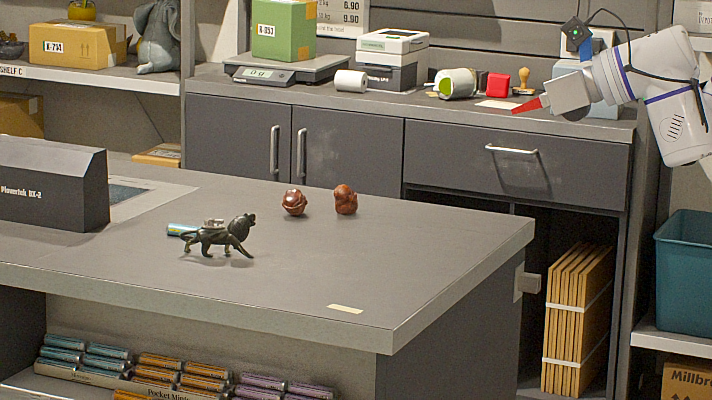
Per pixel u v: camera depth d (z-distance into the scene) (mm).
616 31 4207
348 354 2531
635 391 4383
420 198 4284
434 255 2650
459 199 4515
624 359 4022
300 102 4213
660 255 3946
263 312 2352
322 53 4545
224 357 2633
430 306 2411
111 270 2510
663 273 3956
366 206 2958
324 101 4182
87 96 4997
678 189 4258
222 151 4348
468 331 2660
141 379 2632
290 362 2580
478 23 4366
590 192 3926
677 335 3979
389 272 2546
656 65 2593
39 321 2754
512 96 4241
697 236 4220
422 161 4100
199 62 4747
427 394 2497
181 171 3190
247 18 4658
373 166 4163
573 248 4285
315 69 4274
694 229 4221
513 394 2986
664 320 3993
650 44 2603
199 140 4371
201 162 4385
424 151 4091
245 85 4281
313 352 2557
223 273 2513
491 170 4024
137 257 2585
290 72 4291
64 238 2683
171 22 4489
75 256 2580
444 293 2467
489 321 2770
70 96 5024
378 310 2353
